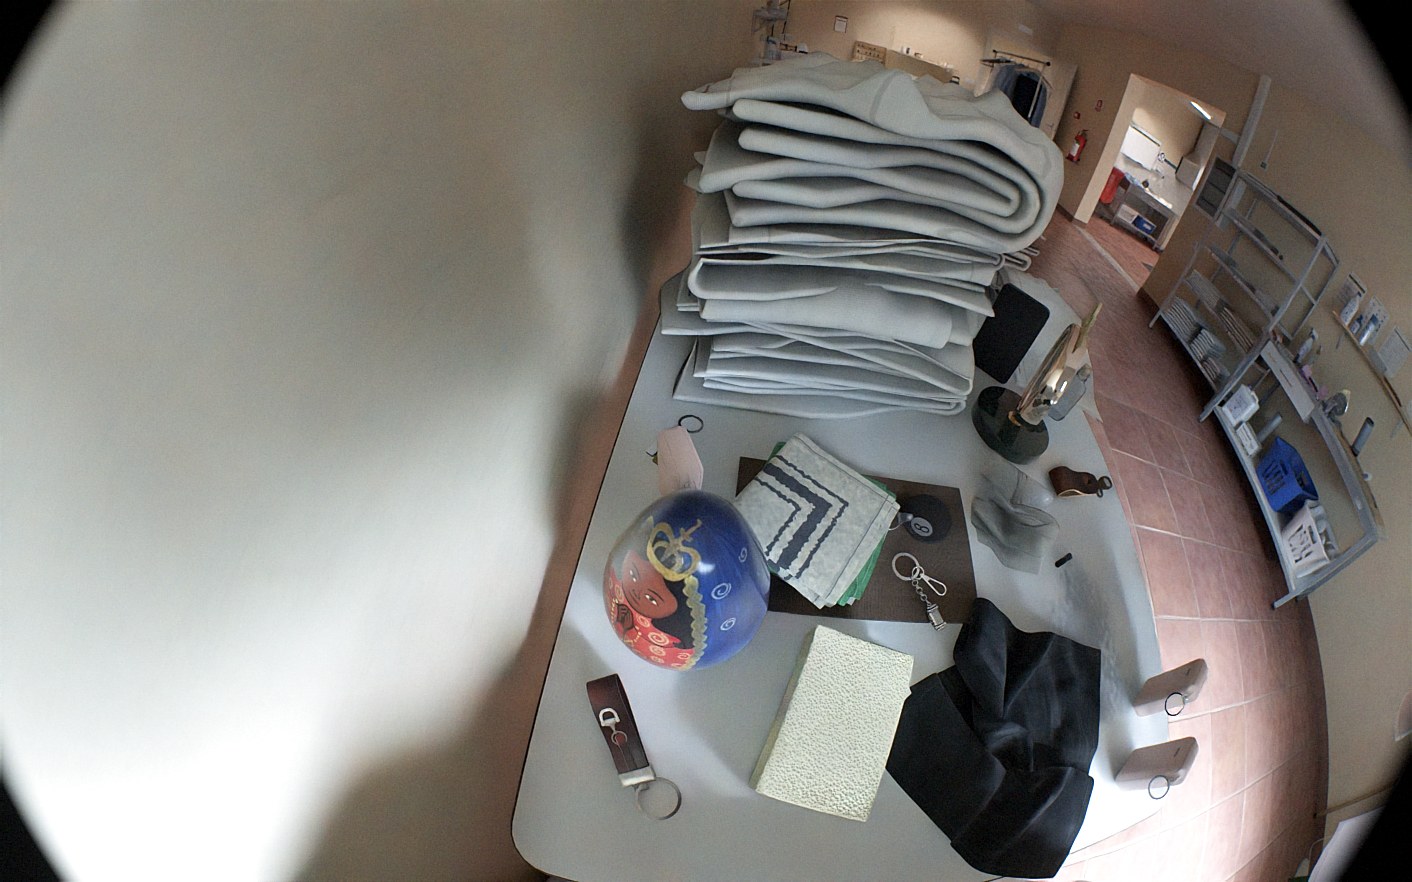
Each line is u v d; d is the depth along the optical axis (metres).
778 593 0.370
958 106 0.233
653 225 0.605
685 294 0.452
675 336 0.580
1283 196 0.860
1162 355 2.173
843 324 0.377
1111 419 1.633
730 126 0.383
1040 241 3.062
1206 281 1.743
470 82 0.151
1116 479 1.394
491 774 0.271
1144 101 3.107
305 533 0.117
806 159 0.285
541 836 0.230
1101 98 2.755
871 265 0.342
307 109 0.077
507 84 0.180
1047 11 2.838
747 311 0.382
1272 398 1.309
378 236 0.133
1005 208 0.292
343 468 0.137
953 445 0.490
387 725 0.156
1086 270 2.867
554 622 0.425
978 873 0.199
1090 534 0.413
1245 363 1.293
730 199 0.342
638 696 0.311
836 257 0.345
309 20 0.058
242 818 0.054
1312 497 0.790
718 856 0.231
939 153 0.284
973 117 0.230
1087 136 3.210
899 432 0.498
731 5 0.916
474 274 0.209
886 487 0.444
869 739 0.263
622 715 0.283
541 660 0.391
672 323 0.466
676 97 0.566
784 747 0.261
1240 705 0.642
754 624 0.264
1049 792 0.215
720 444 0.472
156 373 0.053
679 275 0.535
